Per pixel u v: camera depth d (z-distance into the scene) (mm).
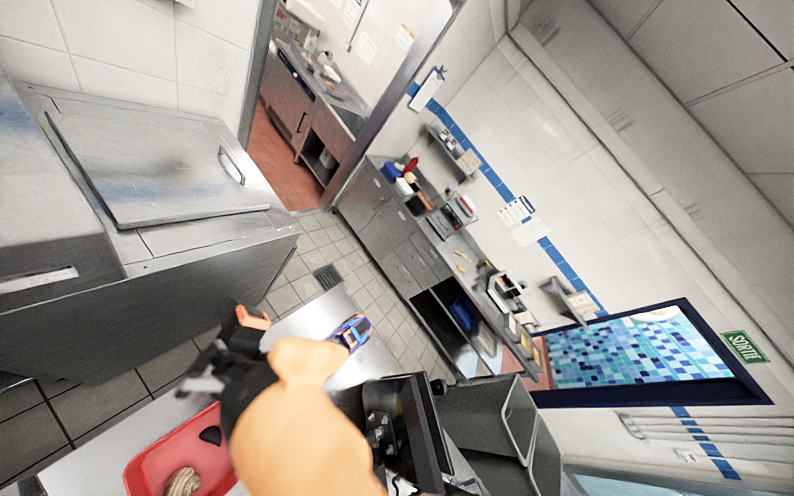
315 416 161
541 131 1665
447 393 1776
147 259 481
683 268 1504
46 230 289
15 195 288
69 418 777
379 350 857
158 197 535
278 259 895
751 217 1285
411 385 522
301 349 187
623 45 1325
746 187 1259
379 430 558
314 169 2242
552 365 3932
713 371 2500
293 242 841
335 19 2244
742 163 1209
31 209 290
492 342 2168
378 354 844
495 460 1263
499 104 1749
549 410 2430
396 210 1832
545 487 1209
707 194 1343
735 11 810
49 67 517
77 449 362
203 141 704
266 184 815
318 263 1858
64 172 331
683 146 1331
